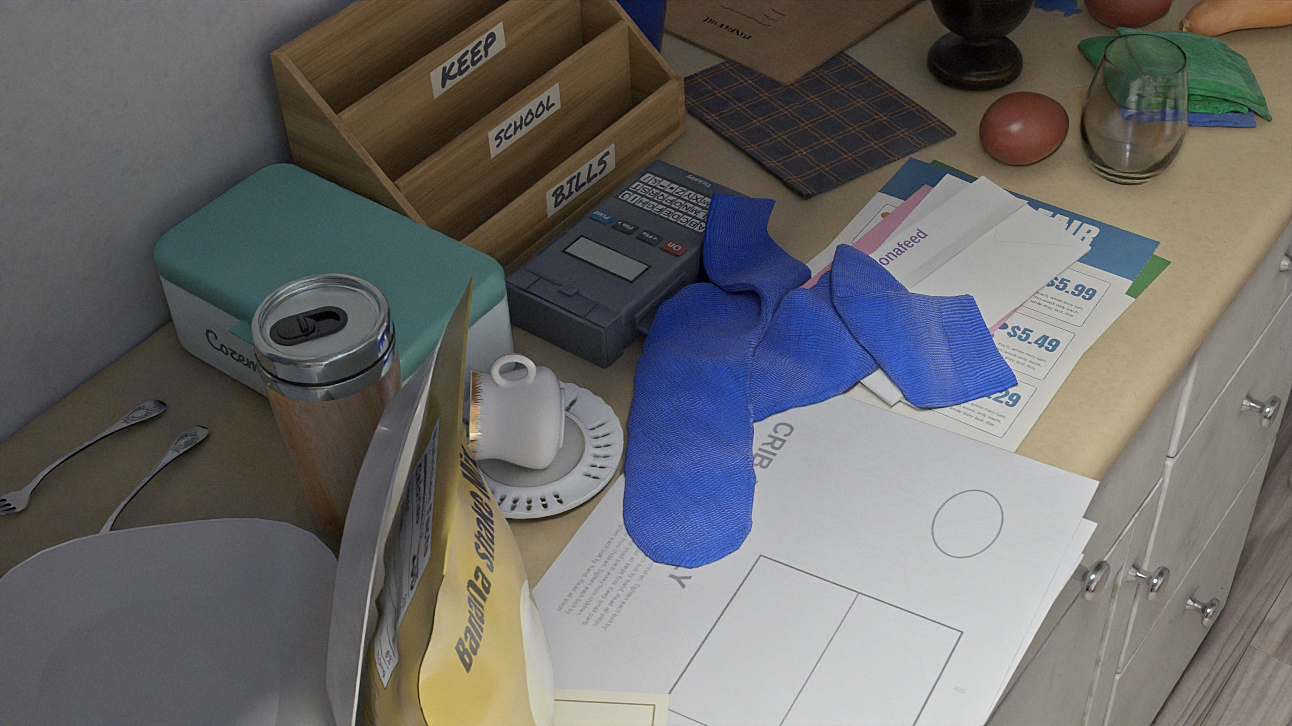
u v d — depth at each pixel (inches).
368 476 33.24
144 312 48.79
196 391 47.10
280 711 37.81
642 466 42.75
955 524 41.51
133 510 43.75
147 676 38.74
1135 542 55.08
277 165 48.75
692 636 39.16
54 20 42.20
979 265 48.91
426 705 29.98
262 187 47.95
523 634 33.05
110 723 37.80
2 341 44.86
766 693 37.85
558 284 47.71
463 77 51.31
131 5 44.02
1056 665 53.35
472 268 44.80
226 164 49.19
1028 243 49.74
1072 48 58.64
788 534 41.45
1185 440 55.32
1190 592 69.15
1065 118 52.79
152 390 47.20
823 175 53.37
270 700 38.10
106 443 45.67
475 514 32.98
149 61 45.28
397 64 51.62
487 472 43.62
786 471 43.08
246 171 49.98
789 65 58.17
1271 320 60.24
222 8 46.68
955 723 37.06
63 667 39.03
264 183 48.09
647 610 39.79
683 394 44.41
